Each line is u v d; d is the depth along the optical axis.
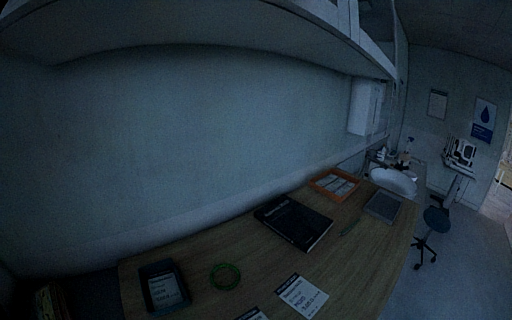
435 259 0.902
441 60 1.449
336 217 0.529
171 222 0.402
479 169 1.251
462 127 1.466
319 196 0.647
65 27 0.052
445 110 1.674
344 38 0.233
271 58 0.430
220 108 0.395
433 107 1.857
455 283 0.579
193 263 0.354
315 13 0.164
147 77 0.264
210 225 0.492
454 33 0.786
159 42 0.234
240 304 0.268
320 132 0.699
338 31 0.207
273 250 0.413
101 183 0.257
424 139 2.141
